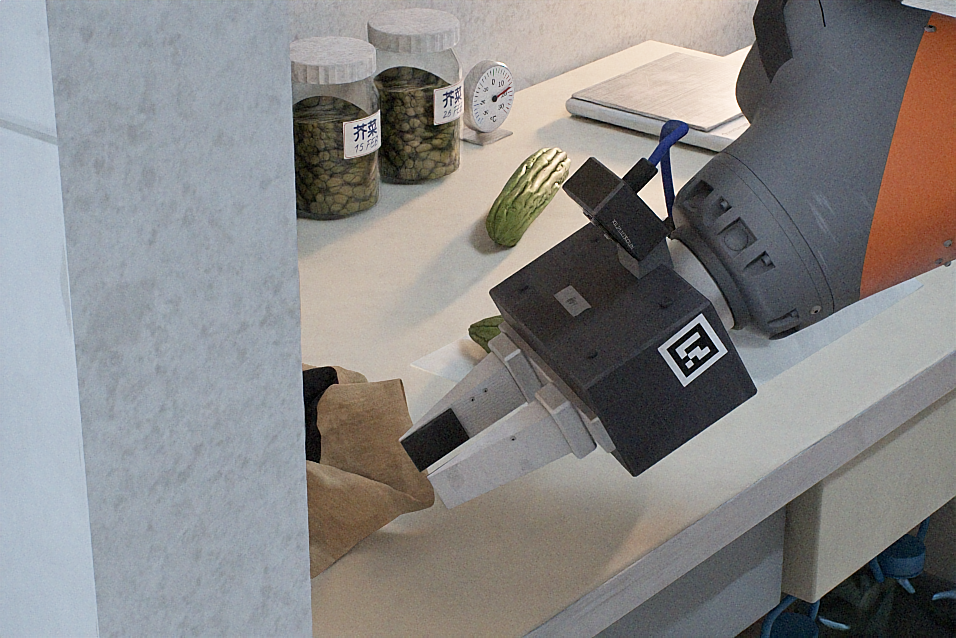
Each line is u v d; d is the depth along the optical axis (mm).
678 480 1368
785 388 1484
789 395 1475
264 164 746
